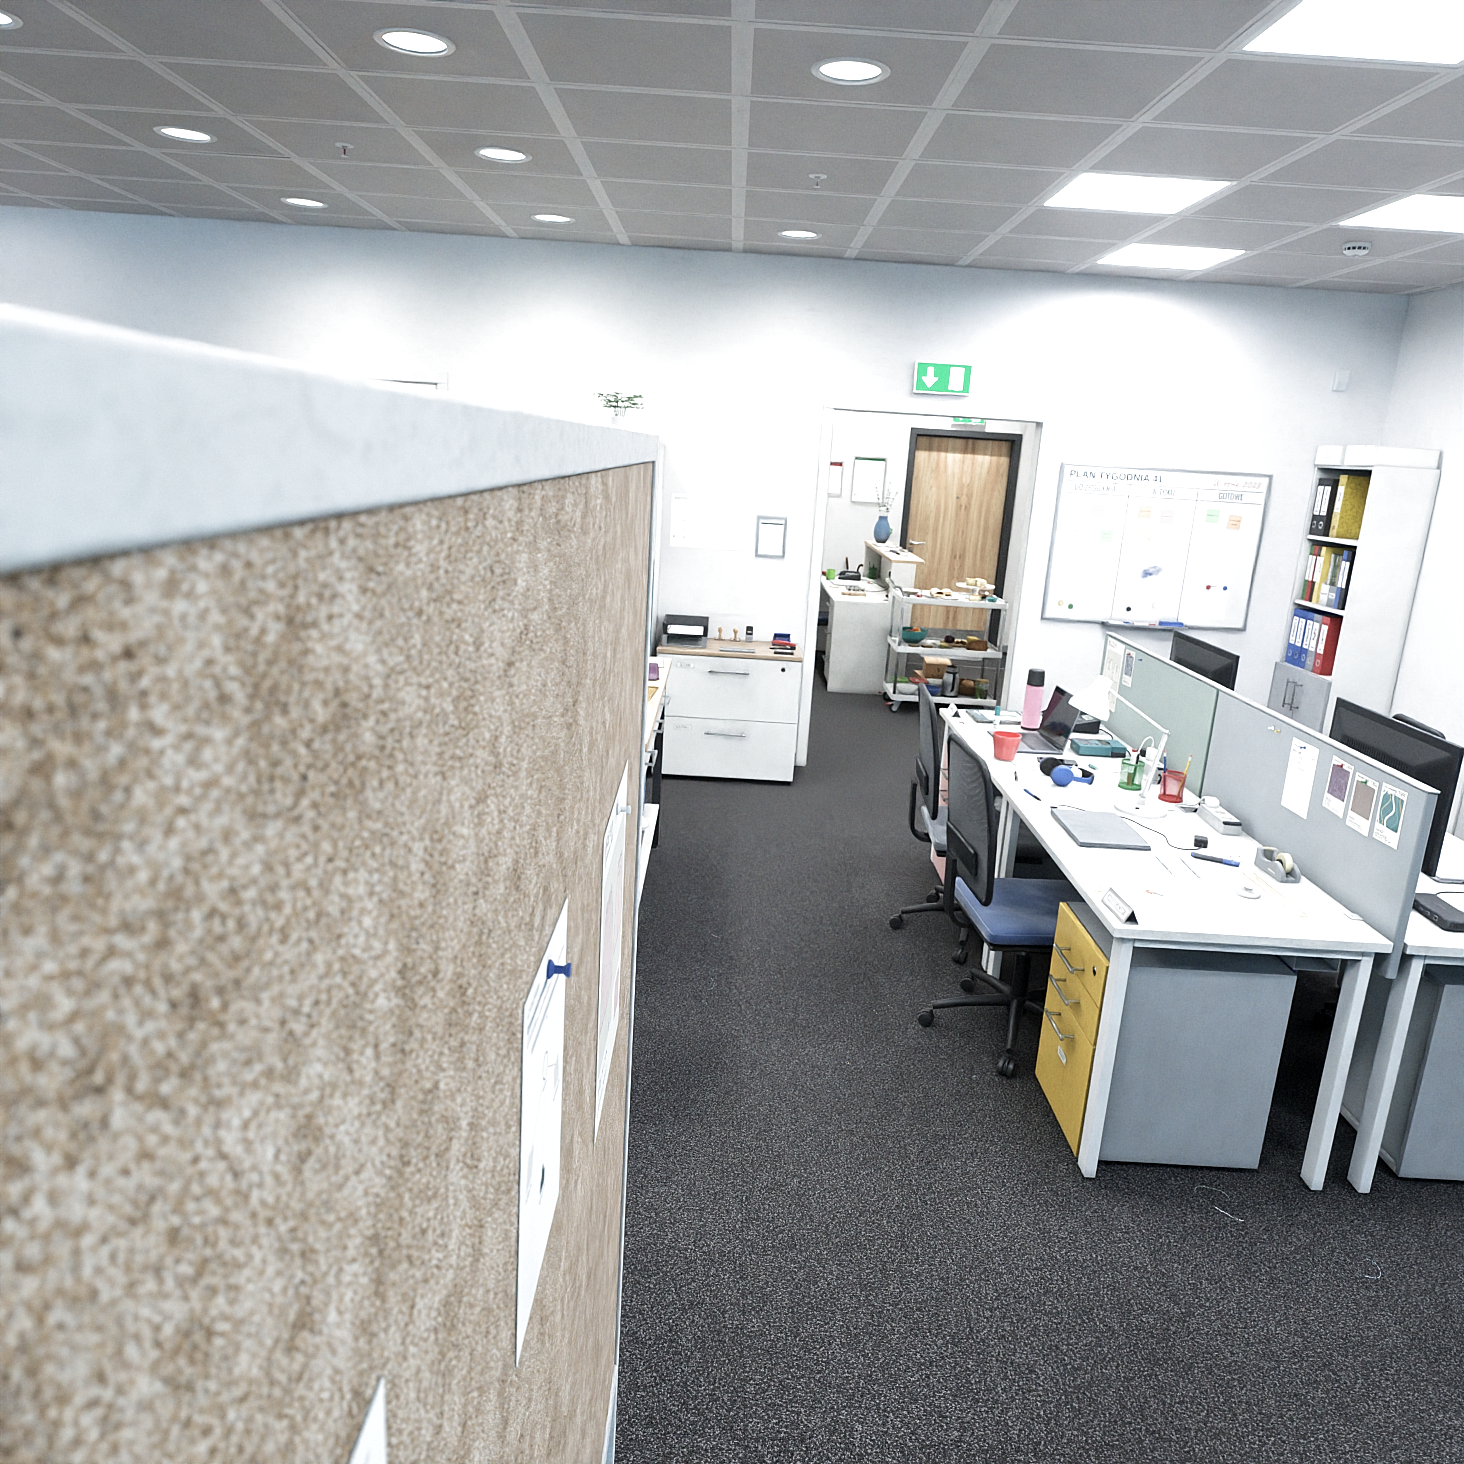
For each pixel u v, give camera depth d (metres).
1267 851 3.254
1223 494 6.288
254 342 6.127
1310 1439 2.201
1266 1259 2.702
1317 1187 2.956
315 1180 0.258
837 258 5.977
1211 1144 3.000
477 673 0.398
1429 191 3.910
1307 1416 2.255
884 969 4.107
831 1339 2.375
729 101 3.387
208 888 0.193
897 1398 2.237
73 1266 0.158
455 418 0.329
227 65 3.343
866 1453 2.109
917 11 2.619
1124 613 6.459
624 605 0.974
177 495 0.166
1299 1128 3.259
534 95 3.448
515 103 3.544
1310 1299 2.579
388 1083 0.314
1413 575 5.803
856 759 6.924
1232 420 6.201
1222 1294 2.577
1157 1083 2.955
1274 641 6.509
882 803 6.076
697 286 6.043
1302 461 6.254
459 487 0.339
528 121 3.738
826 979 4.001
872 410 6.186
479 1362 0.485
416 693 0.319
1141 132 3.440
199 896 0.190
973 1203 2.840
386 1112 0.314
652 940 4.227
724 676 6.113
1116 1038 2.850
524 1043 0.551
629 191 4.693
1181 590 6.424
